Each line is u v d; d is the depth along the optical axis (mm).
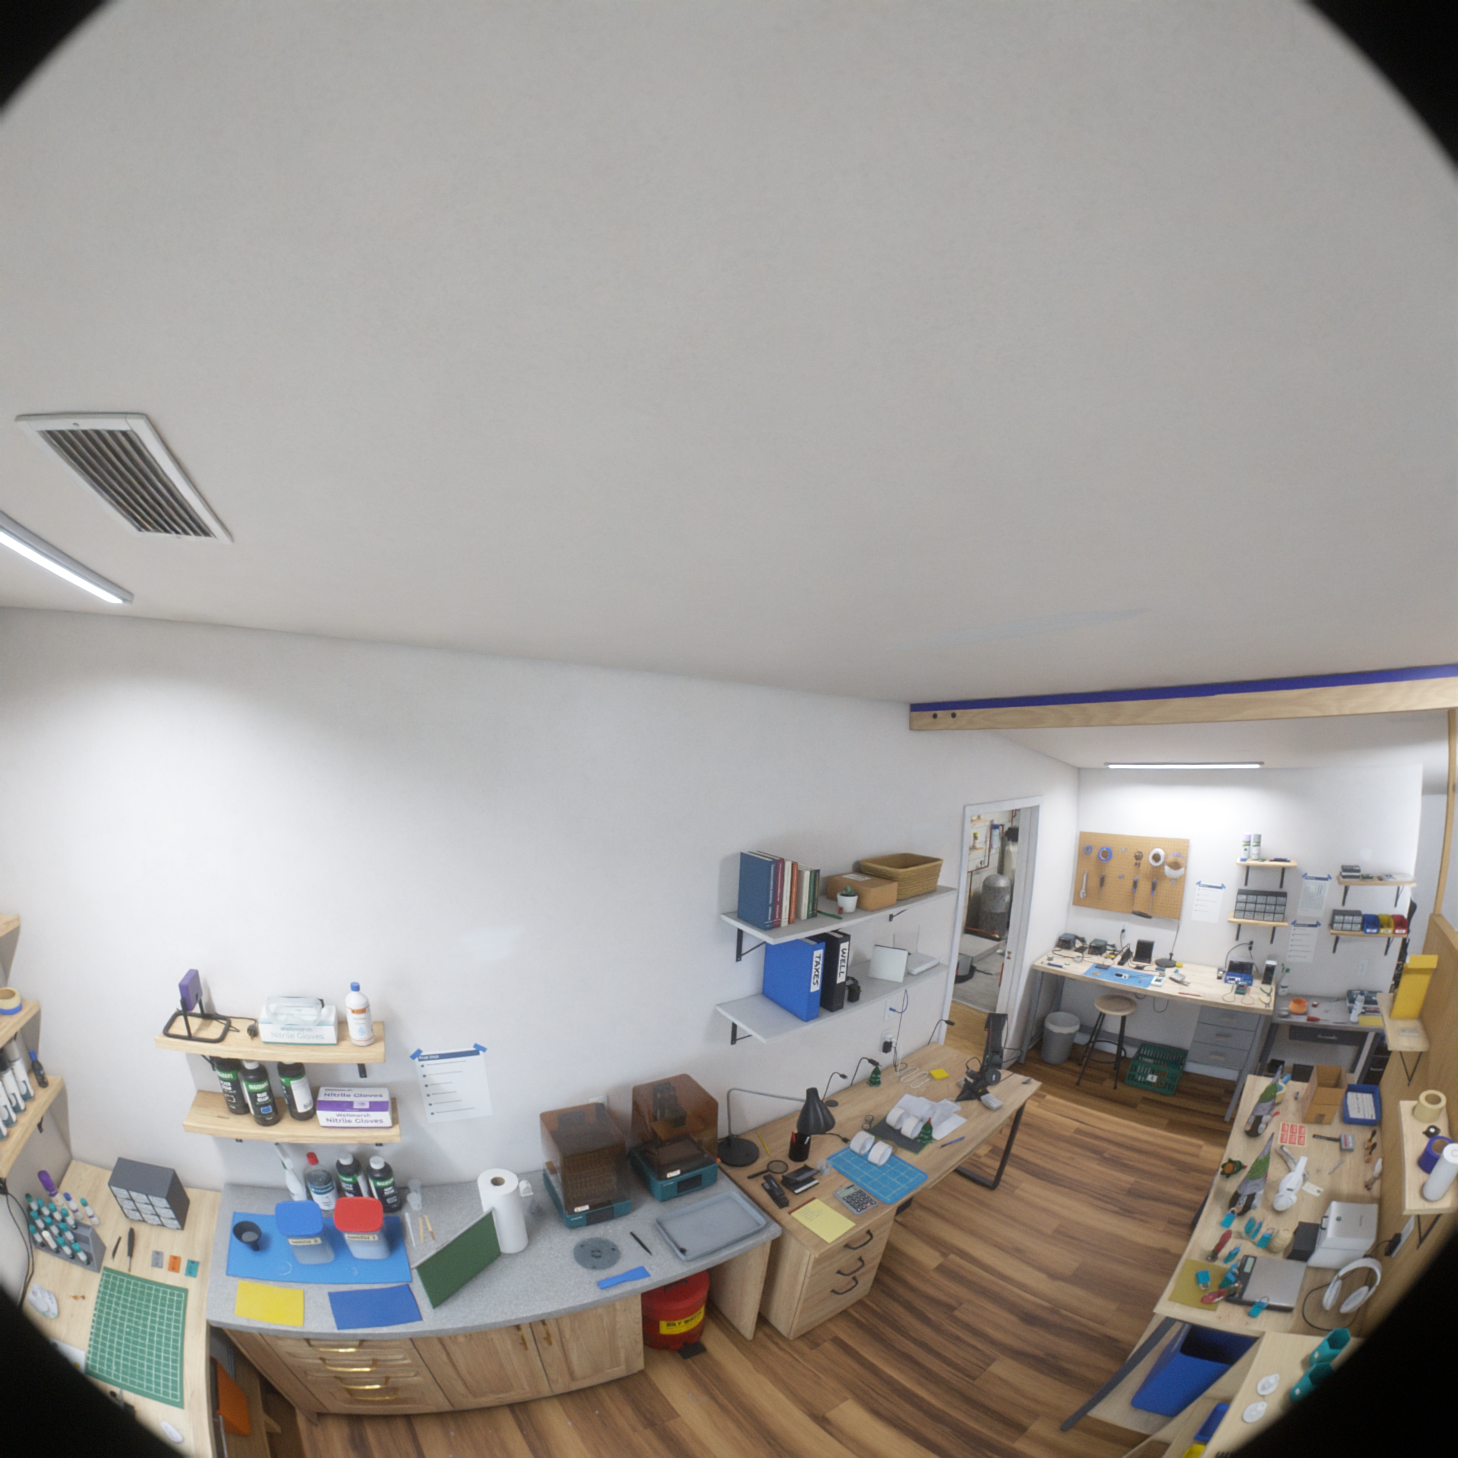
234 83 53
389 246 177
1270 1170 636
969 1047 3429
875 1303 1240
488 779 1439
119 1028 723
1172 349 196
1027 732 2651
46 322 100
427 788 1345
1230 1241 476
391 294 211
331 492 442
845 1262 1205
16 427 161
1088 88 75
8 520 277
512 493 479
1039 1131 2234
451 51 83
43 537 367
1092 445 316
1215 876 2545
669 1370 934
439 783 1364
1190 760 2570
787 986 1755
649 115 127
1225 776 2593
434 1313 645
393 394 304
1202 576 507
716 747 1845
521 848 1474
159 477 336
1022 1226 1507
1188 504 356
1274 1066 1637
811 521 529
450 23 70
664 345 278
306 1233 672
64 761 750
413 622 1064
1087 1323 769
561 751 1559
